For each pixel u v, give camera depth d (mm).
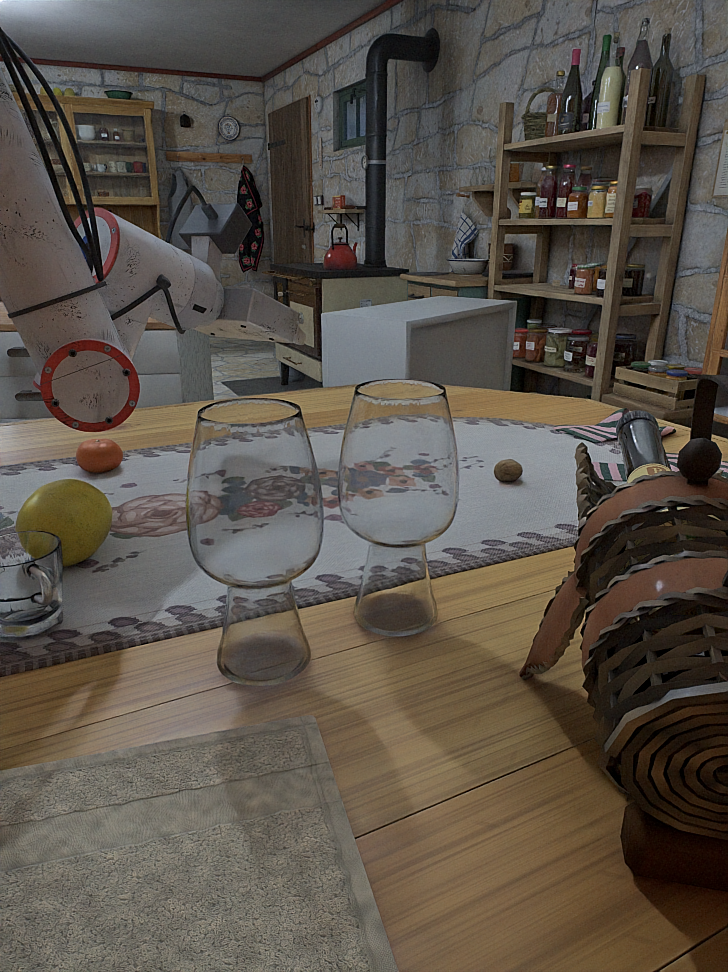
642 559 339
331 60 5046
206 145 6377
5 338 1953
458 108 3730
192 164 6378
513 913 306
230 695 447
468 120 3670
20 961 282
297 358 4295
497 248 3120
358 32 4615
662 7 2518
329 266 3892
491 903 310
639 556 361
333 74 5051
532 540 661
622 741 282
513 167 3399
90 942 289
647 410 2432
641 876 315
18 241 540
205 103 6259
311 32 4875
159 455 907
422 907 308
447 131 3858
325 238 5631
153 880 317
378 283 3934
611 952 289
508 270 3439
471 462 878
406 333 2154
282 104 6054
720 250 2452
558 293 2796
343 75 4907
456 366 2475
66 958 283
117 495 773
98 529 601
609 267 2526
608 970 282
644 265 2640
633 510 361
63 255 561
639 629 302
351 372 2332
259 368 5361
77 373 581
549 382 3391
